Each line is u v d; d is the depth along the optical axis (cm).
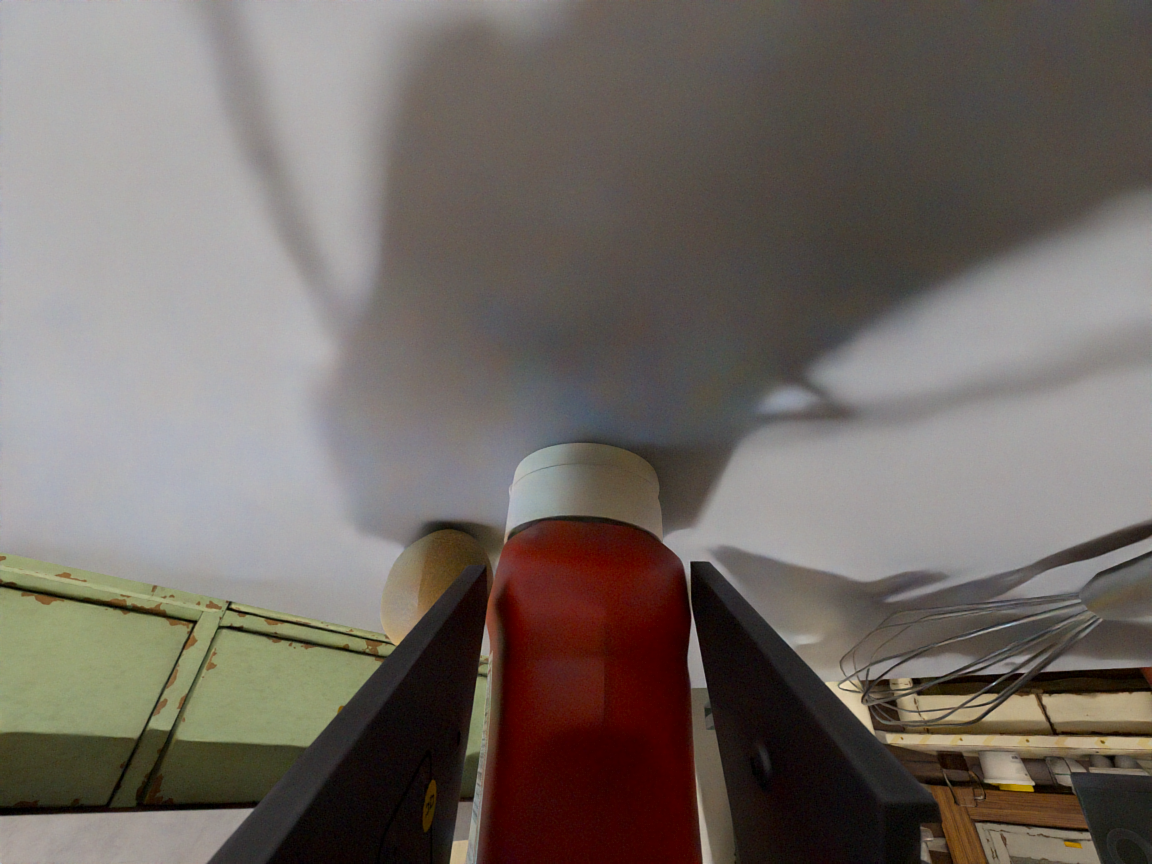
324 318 10.3
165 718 44.4
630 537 11.6
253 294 9.8
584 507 12.6
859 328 9.8
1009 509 16.1
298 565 24.8
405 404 12.7
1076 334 9.7
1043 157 7.0
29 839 33.5
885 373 10.9
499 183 7.7
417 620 16.5
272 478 16.7
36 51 6.5
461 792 63.1
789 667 6.1
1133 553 18.6
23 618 39.5
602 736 8.5
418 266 9.1
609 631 9.2
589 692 8.7
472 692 9.6
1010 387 11.1
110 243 9.0
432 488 16.8
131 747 41.7
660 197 7.7
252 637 51.1
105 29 6.2
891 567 21.1
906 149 7.0
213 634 49.2
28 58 6.5
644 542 11.5
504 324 10.2
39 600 40.4
